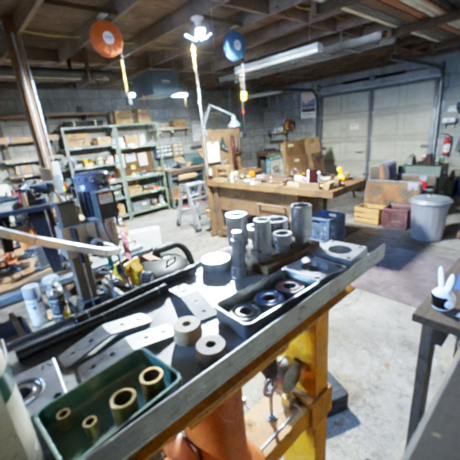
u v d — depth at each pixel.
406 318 2.457
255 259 0.472
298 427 0.573
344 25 3.527
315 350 0.564
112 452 0.201
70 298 1.471
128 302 0.383
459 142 5.619
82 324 0.346
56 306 1.300
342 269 0.410
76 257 1.270
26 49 3.541
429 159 4.941
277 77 7.119
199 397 0.248
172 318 0.362
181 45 3.863
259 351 0.293
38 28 3.025
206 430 0.415
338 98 7.117
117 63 4.238
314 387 0.594
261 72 5.010
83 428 0.232
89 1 2.557
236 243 0.427
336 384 1.766
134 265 1.496
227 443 0.429
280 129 8.421
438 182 4.865
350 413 1.711
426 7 2.287
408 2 2.148
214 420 0.410
